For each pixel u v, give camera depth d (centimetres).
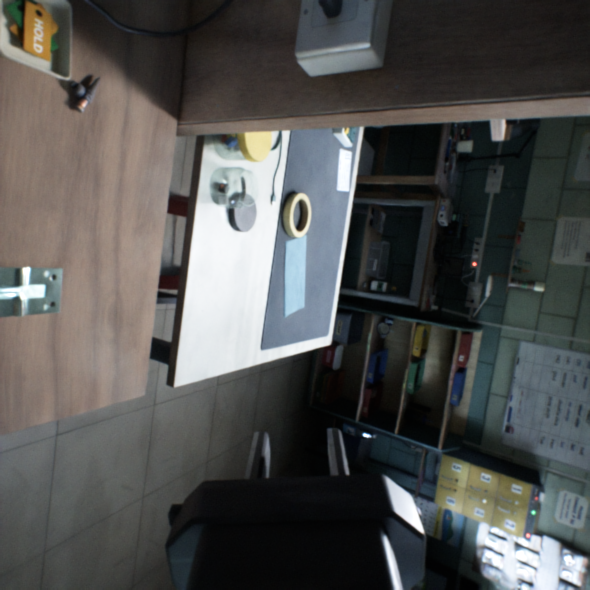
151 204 53.6
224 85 51.5
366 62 40.2
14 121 38.0
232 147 65.1
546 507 250.4
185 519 17.9
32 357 43.0
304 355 280.8
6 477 114.8
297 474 303.9
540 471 252.2
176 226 156.5
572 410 243.2
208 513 17.5
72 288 45.7
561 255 247.4
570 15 33.0
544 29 33.9
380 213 285.5
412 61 39.4
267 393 242.4
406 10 39.8
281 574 14.9
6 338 40.4
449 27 37.7
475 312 260.5
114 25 45.1
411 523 17.3
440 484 257.7
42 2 38.3
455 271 266.0
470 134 264.8
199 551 16.1
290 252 88.0
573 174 245.2
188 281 62.1
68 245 44.5
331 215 104.5
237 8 50.5
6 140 37.7
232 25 50.9
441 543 281.4
